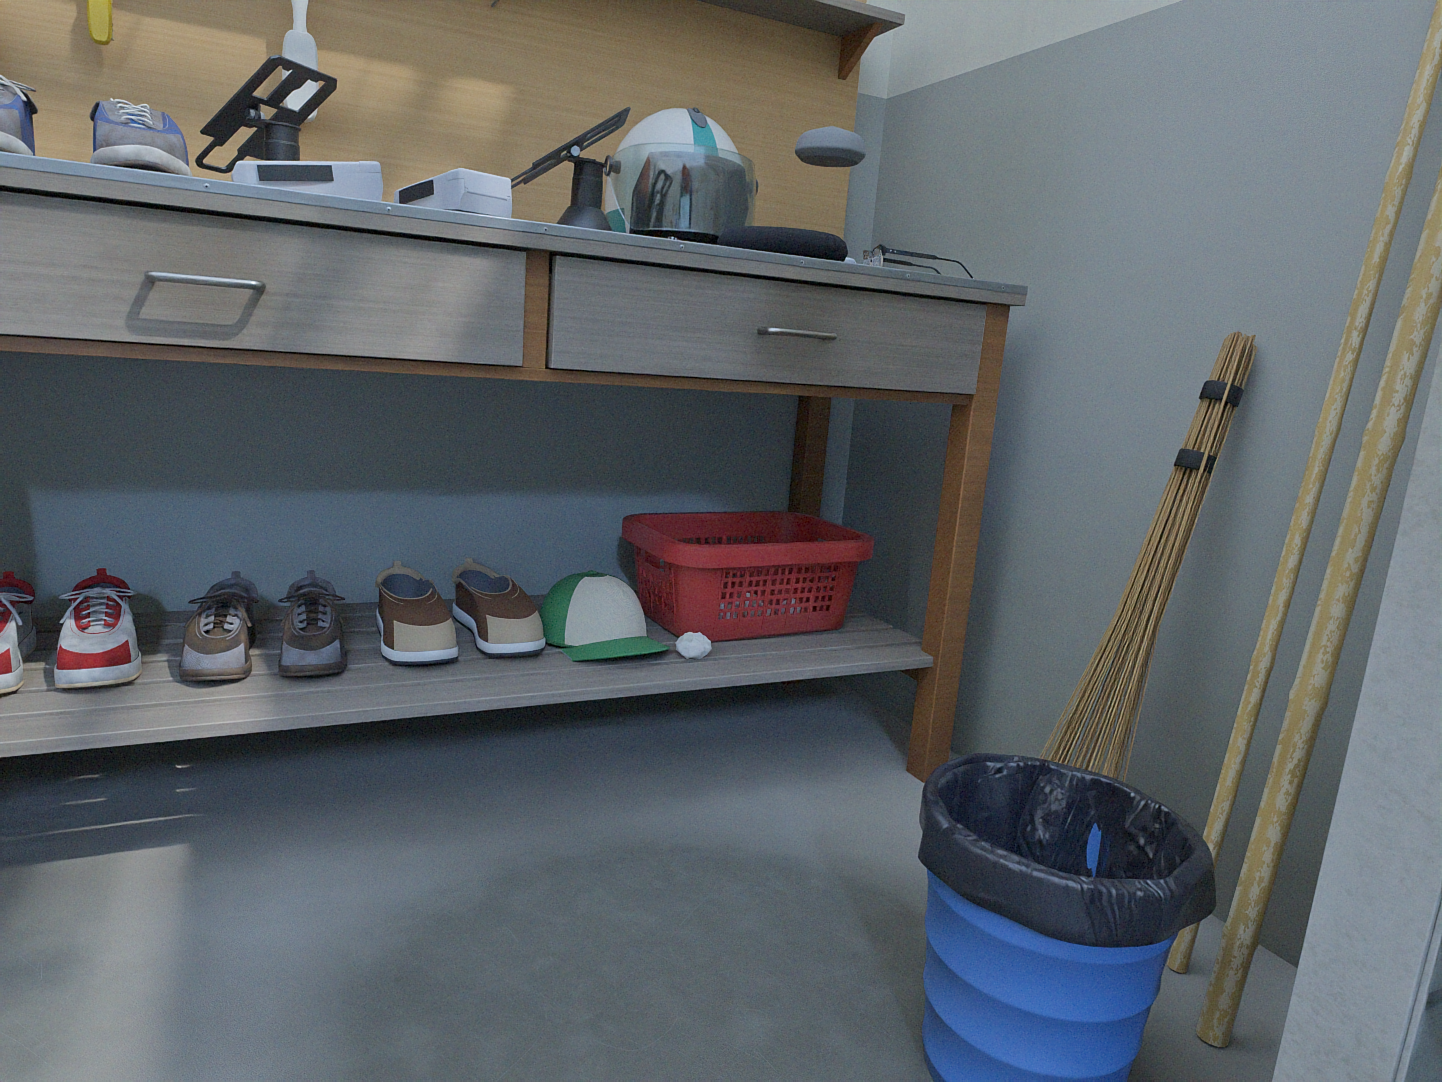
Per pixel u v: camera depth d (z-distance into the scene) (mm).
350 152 1476
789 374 1307
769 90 1750
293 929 1091
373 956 1056
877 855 1355
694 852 1324
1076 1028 827
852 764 1651
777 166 1789
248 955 1041
